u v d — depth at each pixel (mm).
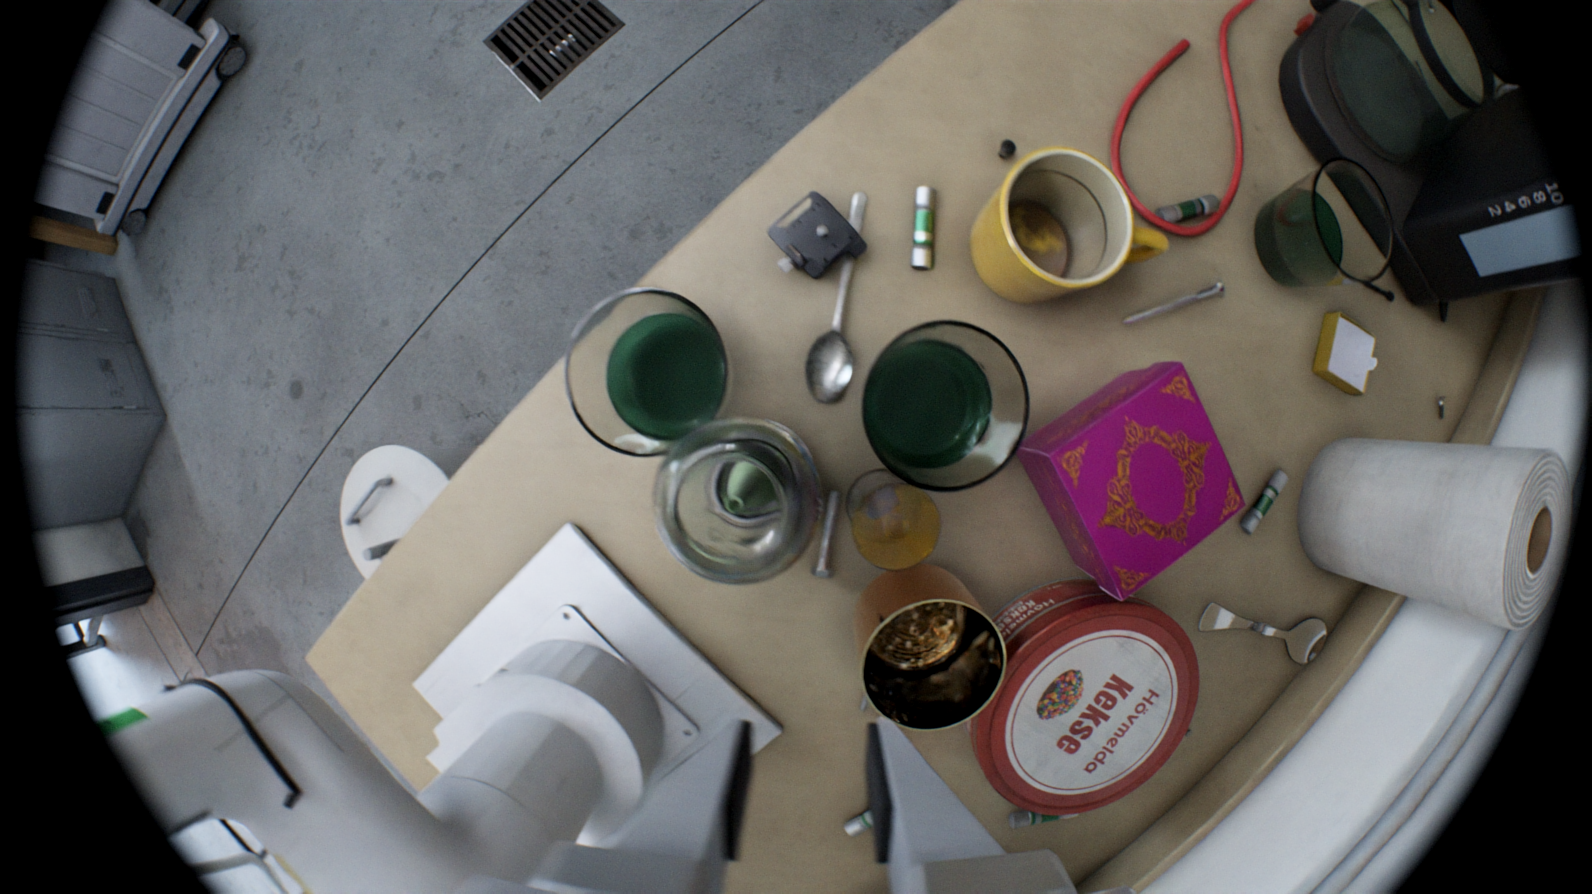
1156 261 460
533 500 461
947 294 461
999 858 67
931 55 468
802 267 464
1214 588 450
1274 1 466
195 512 1377
